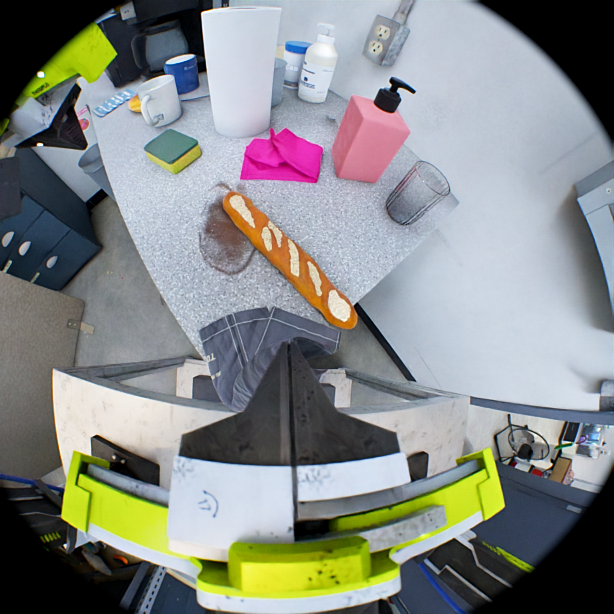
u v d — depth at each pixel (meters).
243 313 0.251
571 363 0.256
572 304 0.225
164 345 1.026
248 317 0.252
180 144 0.251
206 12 0.082
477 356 0.597
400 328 0.947
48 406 0.594
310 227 0.290
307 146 0.294
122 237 1.081
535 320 0.337
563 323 0.260
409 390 0.522
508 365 0.479
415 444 0.311
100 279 1.007
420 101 0.273
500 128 0.190
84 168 0.679
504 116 0.167
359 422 0.068
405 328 0.911
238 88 0.206
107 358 0.937
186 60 0.233
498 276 0.392
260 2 0.203
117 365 0.435
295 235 0.284
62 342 0.761
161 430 0.252
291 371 0.089
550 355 0.319
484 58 0.109
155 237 0.251
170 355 1.022
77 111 0.436
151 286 1.069
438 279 0.584
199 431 0.059
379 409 0.335
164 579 0.283
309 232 0.288
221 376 0.228
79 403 0.225
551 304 0.279
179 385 0.872
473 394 0.713
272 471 0.051
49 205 0.515
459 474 0.059
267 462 0.055
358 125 0.214
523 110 0.129
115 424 0.236
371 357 1.205
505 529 0.433
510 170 0.229
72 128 0.063
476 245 0.405
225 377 0.230
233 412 0.280
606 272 0.099
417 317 0.790
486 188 0.299
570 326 0.242
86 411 0.226
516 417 1.352
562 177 0.142
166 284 0.243
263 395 0.076
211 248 0.262
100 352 0.933
